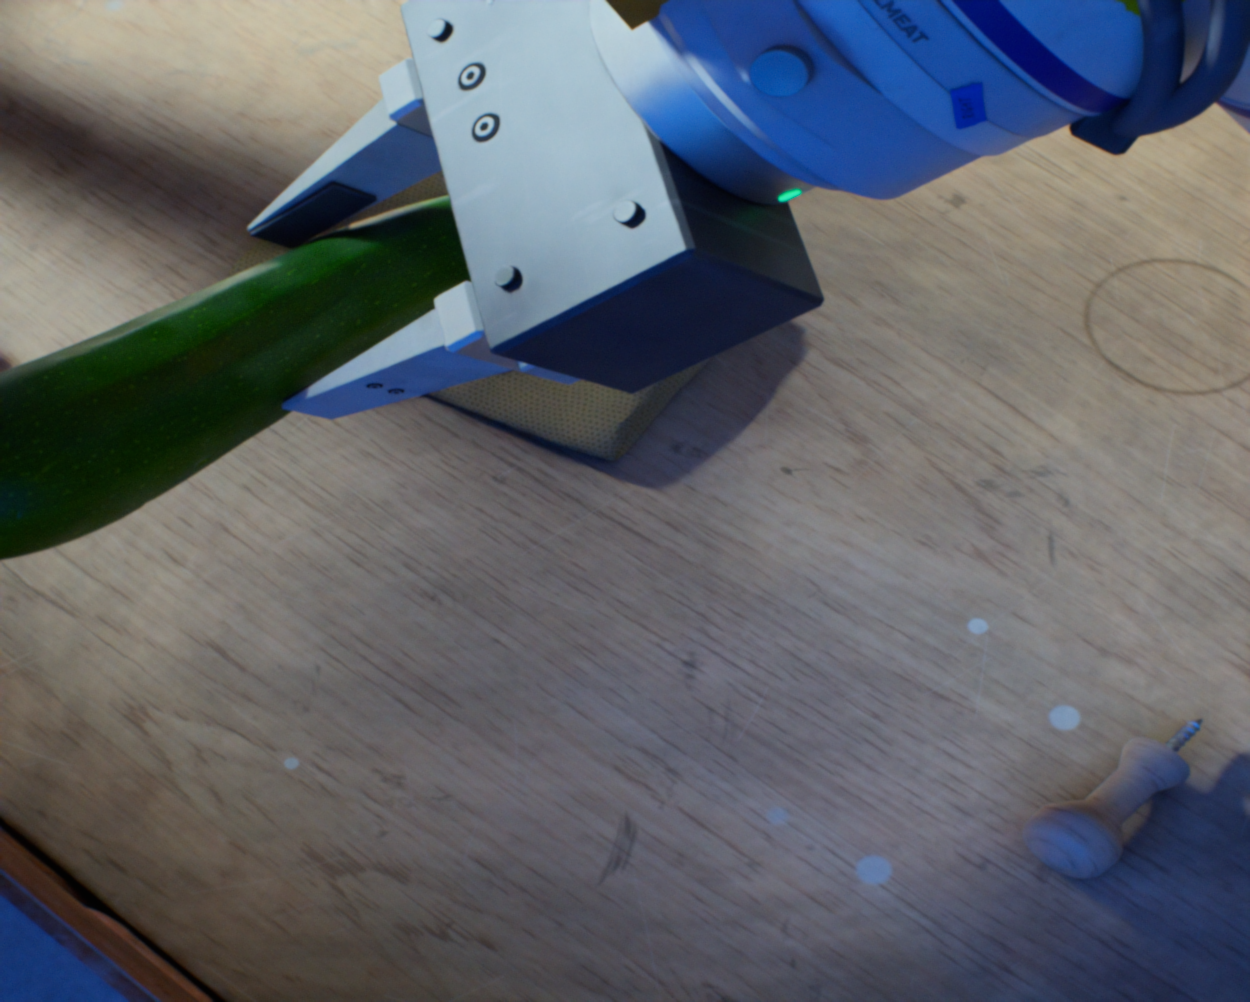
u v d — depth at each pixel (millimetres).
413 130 466
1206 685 605
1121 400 650
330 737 585
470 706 591
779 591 613
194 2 709
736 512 624
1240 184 693
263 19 706
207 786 576
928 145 380
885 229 676
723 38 361
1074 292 668
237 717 586
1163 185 691
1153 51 342
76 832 568
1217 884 576
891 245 673
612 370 429
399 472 625
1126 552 624
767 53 349
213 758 580
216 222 665
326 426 632
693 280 393
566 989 554
